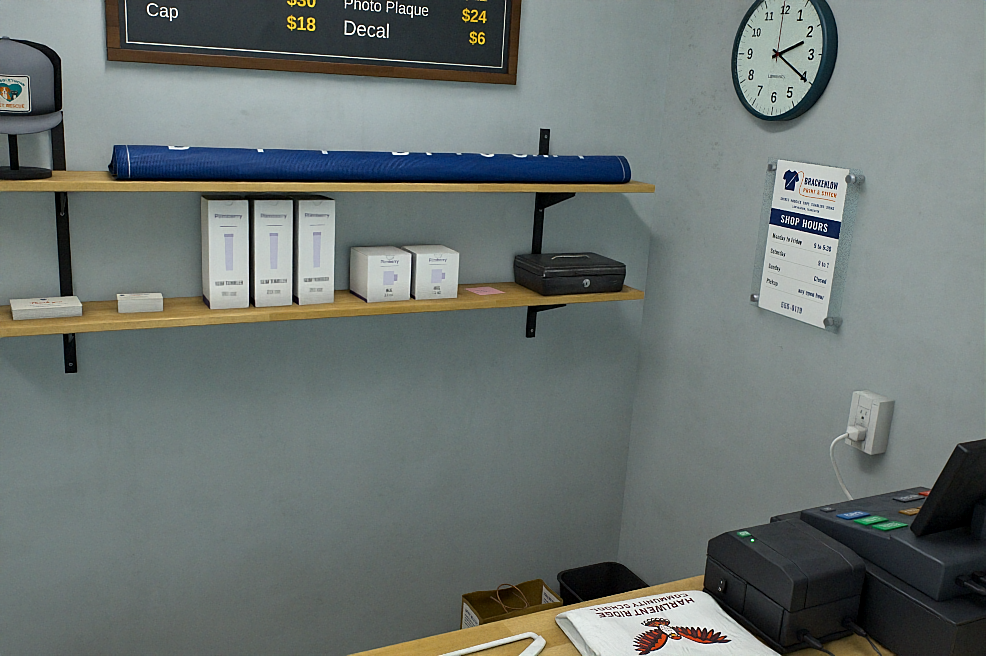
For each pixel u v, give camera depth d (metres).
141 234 2.071
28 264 1.985
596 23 2.441
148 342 2.136
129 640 2.296
